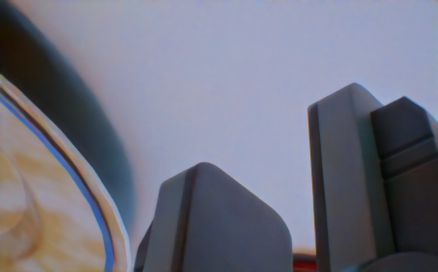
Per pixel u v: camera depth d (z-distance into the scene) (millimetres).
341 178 84
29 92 196
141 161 204
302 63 157
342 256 74
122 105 187
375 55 148
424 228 76
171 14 158
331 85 159
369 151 88
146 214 224
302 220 201
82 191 189
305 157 180
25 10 172
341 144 89
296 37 152
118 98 186
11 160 198
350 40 148
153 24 162
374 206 79
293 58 156
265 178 191
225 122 179
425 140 86
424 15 137
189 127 185
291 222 203
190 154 194
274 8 148
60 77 187
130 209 225
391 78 152
